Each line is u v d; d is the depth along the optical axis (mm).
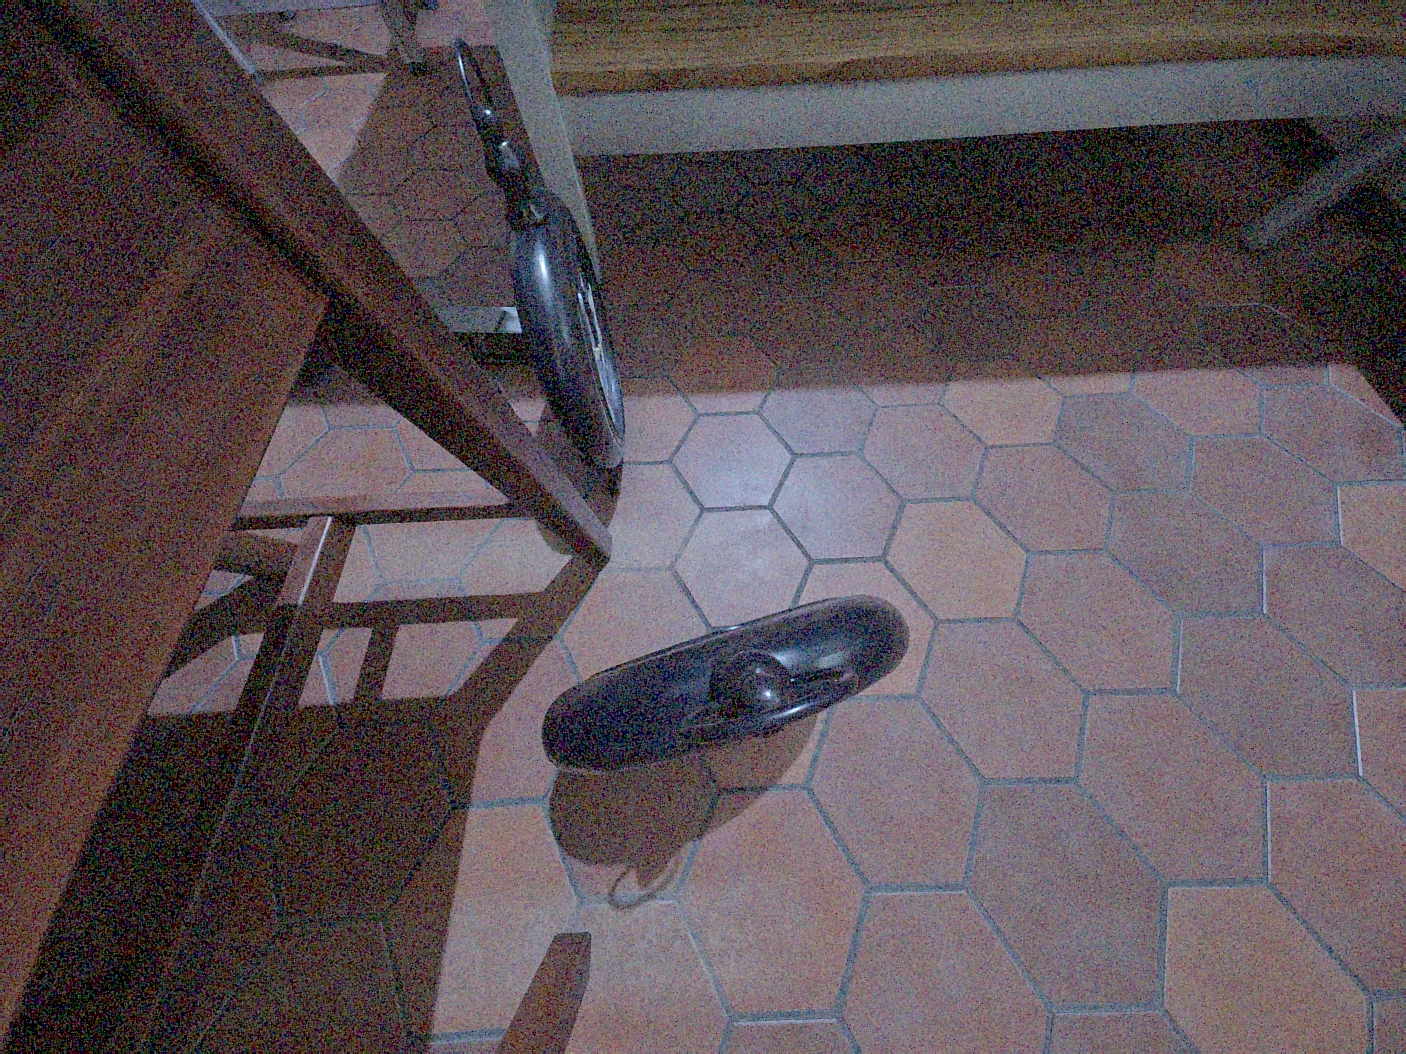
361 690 434
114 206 80
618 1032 334
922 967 347
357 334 141
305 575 299
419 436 557
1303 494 507
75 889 376
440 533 501
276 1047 335
